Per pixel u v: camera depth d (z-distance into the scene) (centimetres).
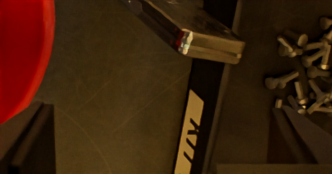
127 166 38.6
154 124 38.1
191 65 37.4
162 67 36.6
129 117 37.2
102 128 36.7
